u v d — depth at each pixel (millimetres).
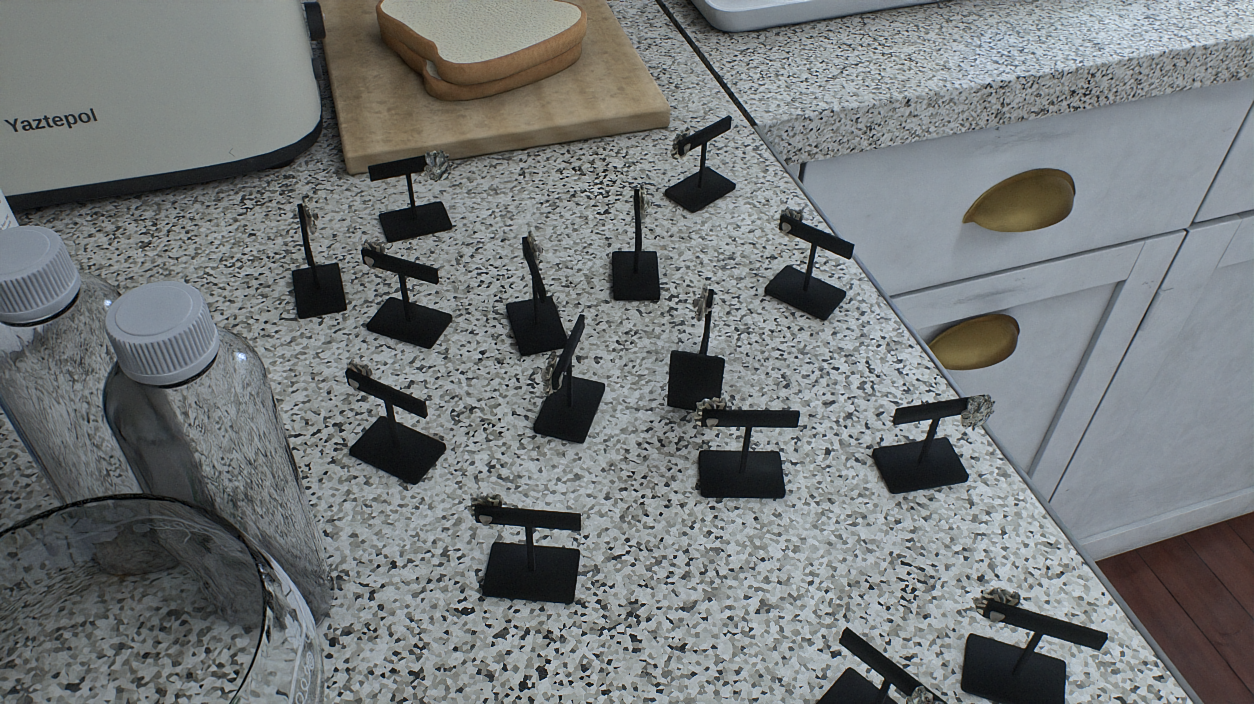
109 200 586
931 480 451
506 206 589
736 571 420
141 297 300
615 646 395
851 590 414
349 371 436
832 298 534
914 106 689
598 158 625
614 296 533
